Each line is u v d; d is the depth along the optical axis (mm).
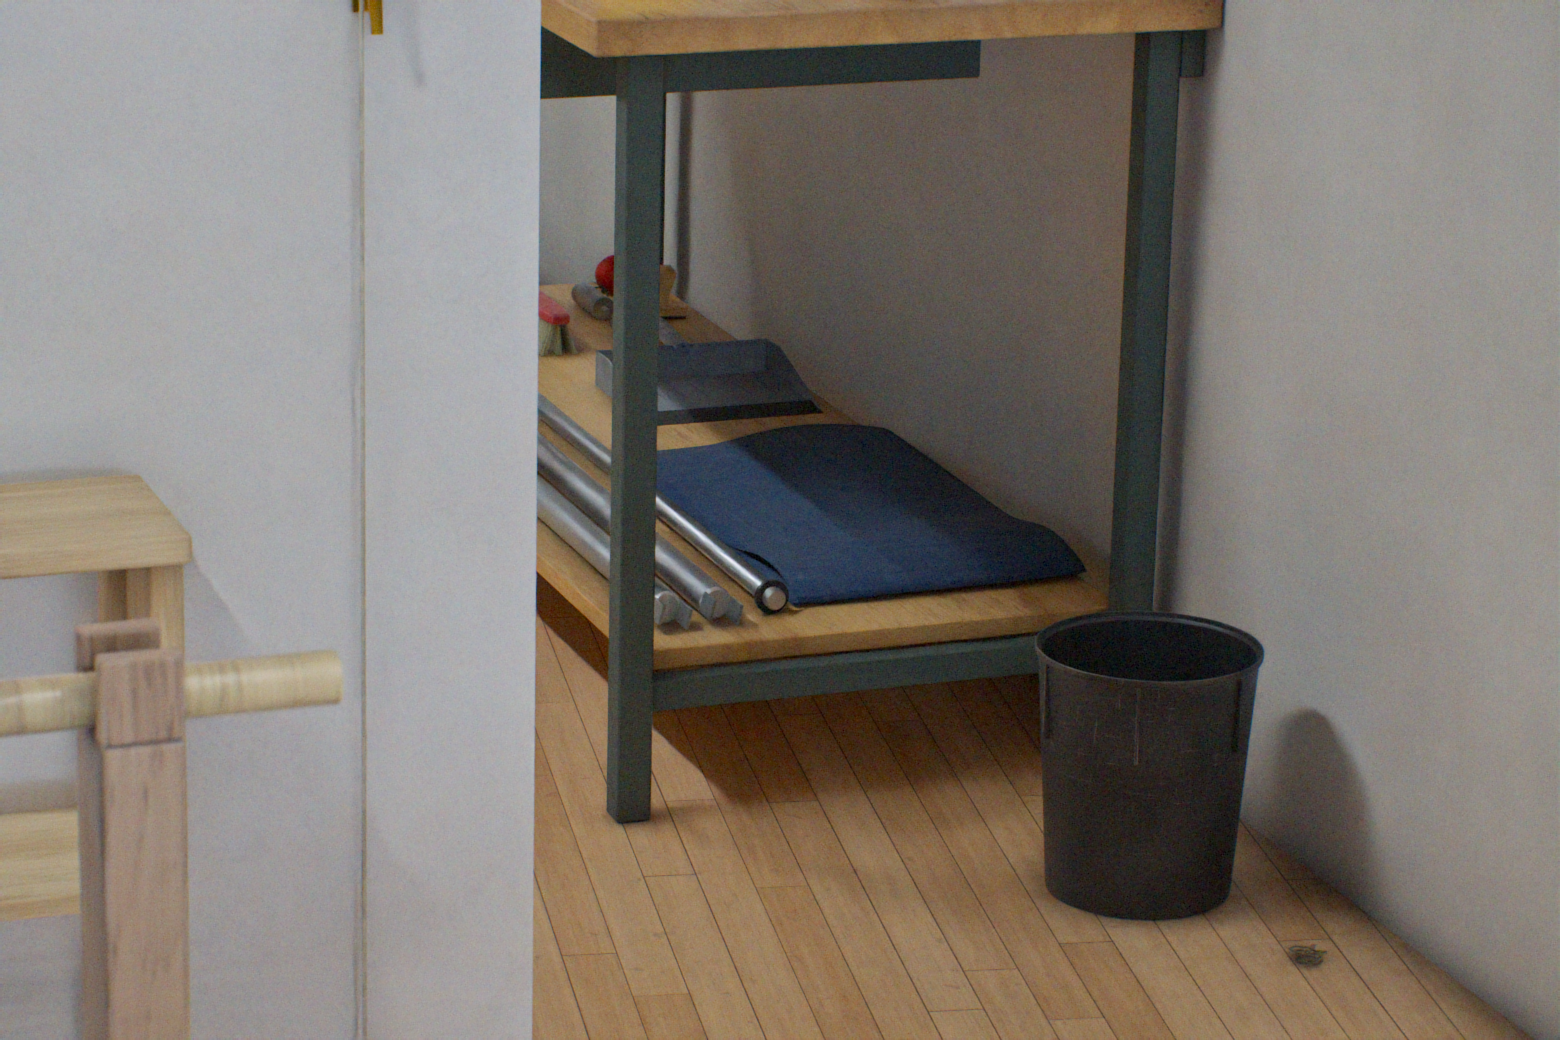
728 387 6007
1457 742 4533
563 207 7134
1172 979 4560
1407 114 4523
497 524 3060
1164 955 4622
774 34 4707
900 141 5790
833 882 4796
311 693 1290
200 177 2916
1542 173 4284
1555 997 4390
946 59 5255
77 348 2920
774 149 6223
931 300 5736
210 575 2996
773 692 4976
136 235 2912
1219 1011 4483
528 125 2987
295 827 3070
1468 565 4482
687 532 5294
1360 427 4673
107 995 1282
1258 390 4887
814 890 4773
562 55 5085
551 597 5729
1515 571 4395
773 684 4973
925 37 4769
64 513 2834
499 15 2958
